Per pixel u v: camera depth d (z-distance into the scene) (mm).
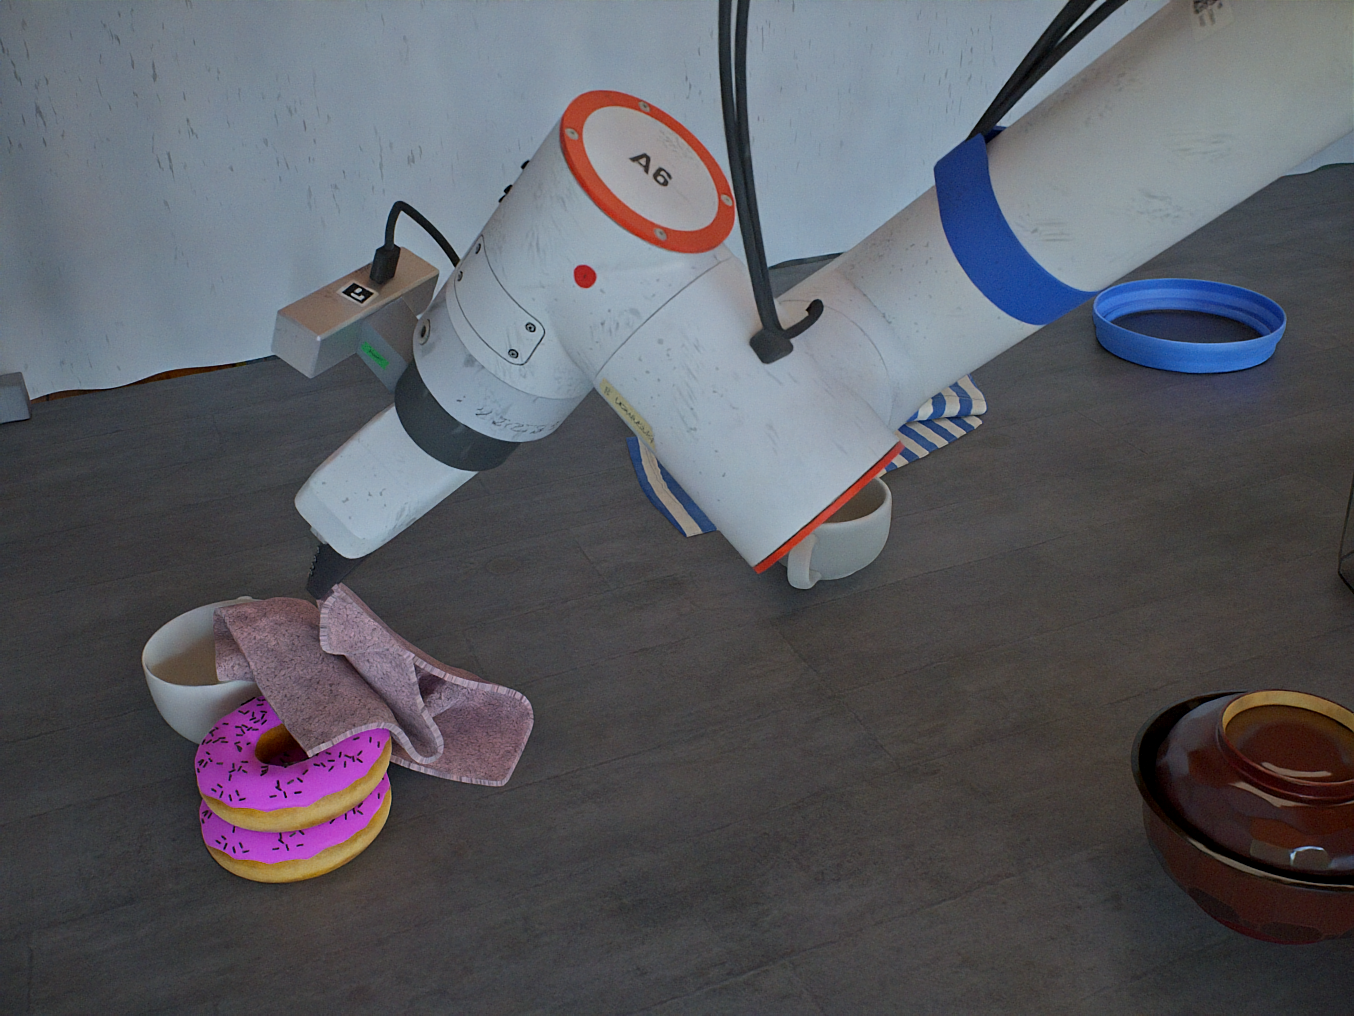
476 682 823
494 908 715
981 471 1121
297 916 716
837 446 513
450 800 791
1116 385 1259
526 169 529
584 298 520
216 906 724
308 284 1390
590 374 541
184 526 1093
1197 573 972
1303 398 1218
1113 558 994
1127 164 489
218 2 1247
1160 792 678
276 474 1168
